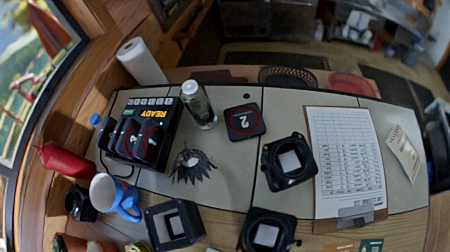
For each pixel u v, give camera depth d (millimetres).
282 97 421
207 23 1610
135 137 388
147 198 380
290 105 405
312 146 340
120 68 649
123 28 604
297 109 395
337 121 347
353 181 276
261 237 241
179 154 334
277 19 1691
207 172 367
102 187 334
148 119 350
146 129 344
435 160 396
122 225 358
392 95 1251
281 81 636
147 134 348
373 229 211
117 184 303
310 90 412
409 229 153
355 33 1523
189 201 305
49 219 326
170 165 407
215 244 300
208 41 1703
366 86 529
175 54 1095
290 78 633
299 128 372
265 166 274
